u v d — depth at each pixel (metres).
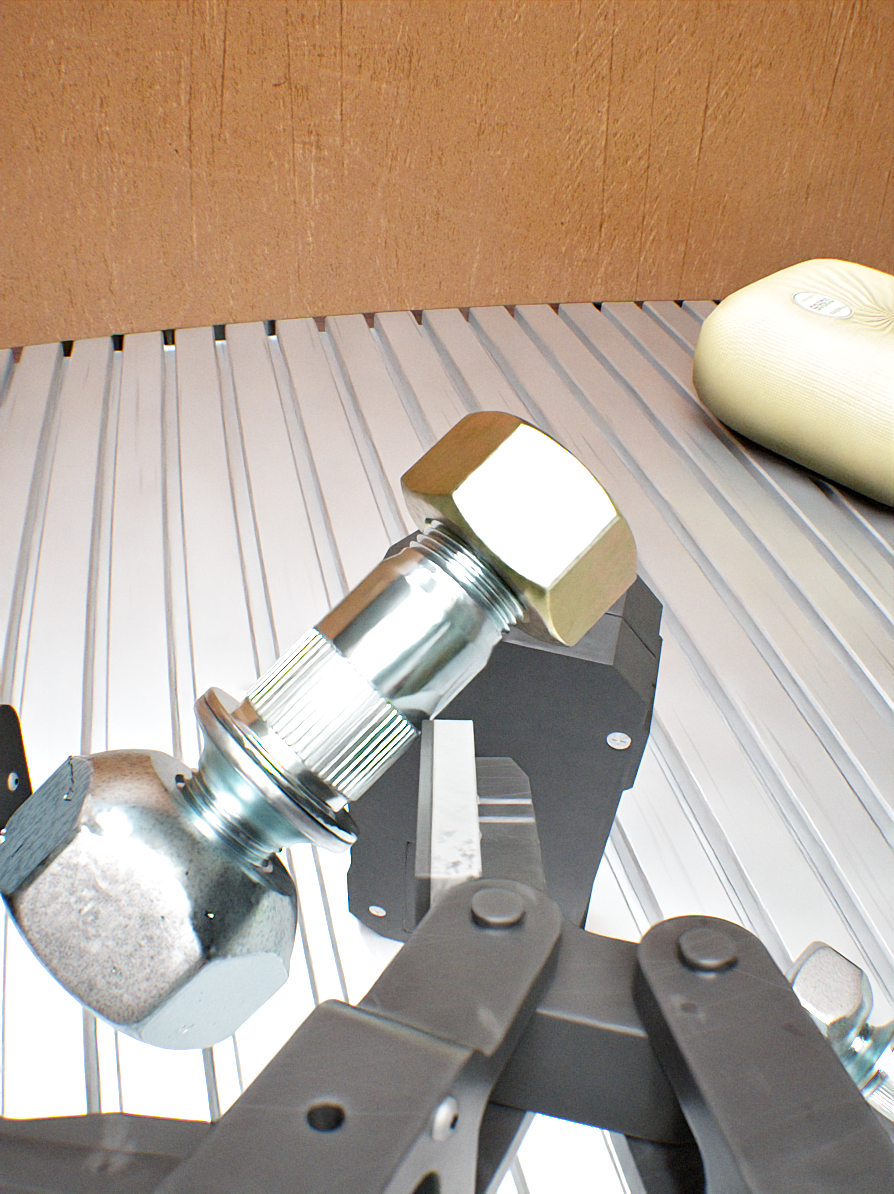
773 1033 0.066
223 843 0.112
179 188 0.556
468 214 0.621
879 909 0.296
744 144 0.635
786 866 0.310
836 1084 0.061
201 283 0.602
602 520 0.117
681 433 0.541
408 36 0.531
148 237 0.571
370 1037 0.060
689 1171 0.073
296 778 0.114
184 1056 0.246
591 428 0.538
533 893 0.084
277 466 0.488
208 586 0.409
